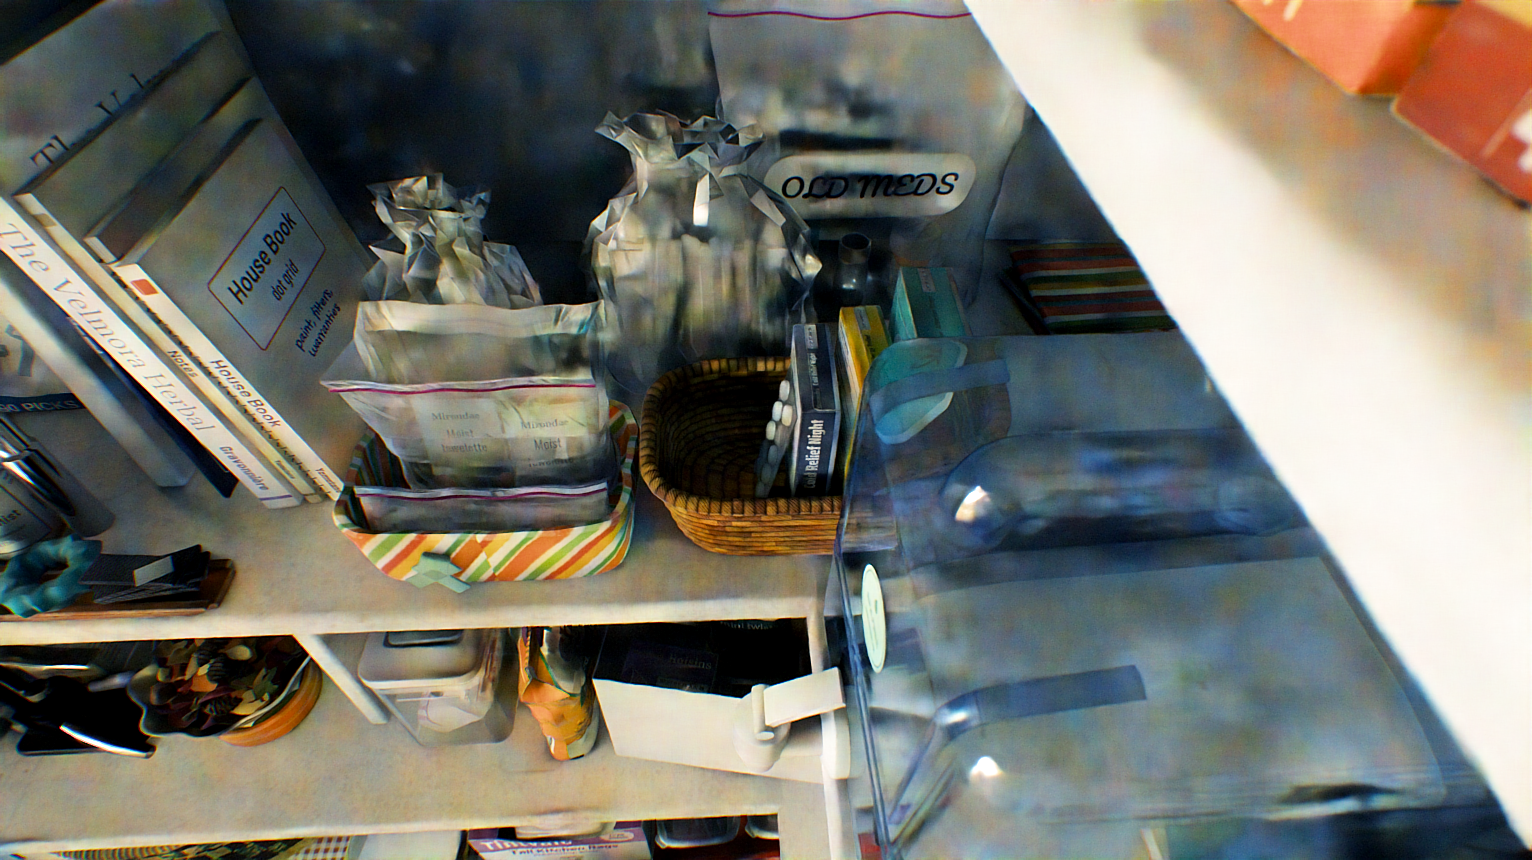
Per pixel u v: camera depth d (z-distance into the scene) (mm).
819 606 450
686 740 717
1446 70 76
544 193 667
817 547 459
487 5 555
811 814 739
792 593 455
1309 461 66
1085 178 105
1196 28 100
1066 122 110
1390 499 58
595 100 610
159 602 431
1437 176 74
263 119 447
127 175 376
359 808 731
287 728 772
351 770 755
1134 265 650
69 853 828
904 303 408
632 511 446
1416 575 56
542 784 751
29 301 387
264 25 558
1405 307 60
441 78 591
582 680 698
